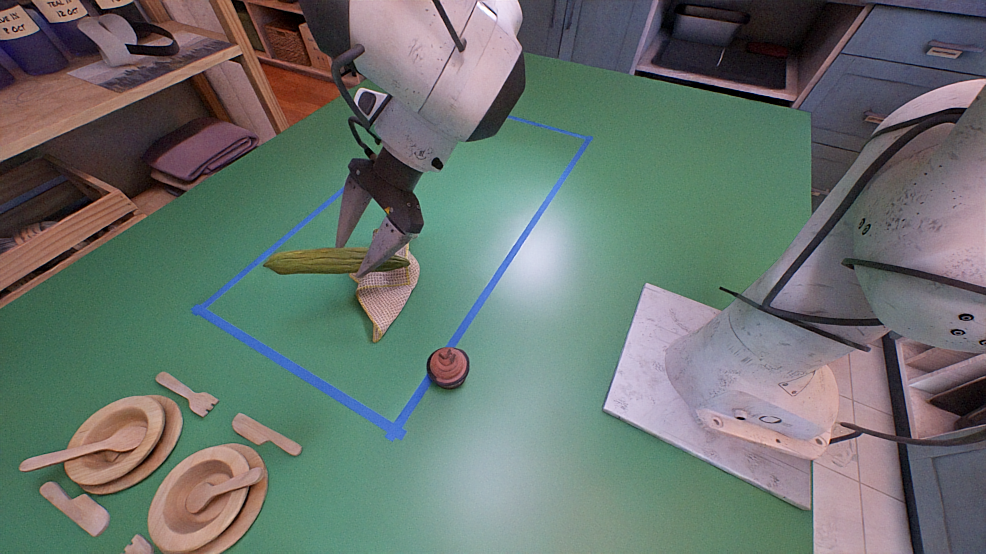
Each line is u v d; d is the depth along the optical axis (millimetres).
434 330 594
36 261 725
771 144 911
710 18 1552
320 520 437
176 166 973
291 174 848
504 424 503
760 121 977
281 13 2674
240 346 578
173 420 497
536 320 604
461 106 274
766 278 376
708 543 421
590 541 423
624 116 997
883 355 1331
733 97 1057
